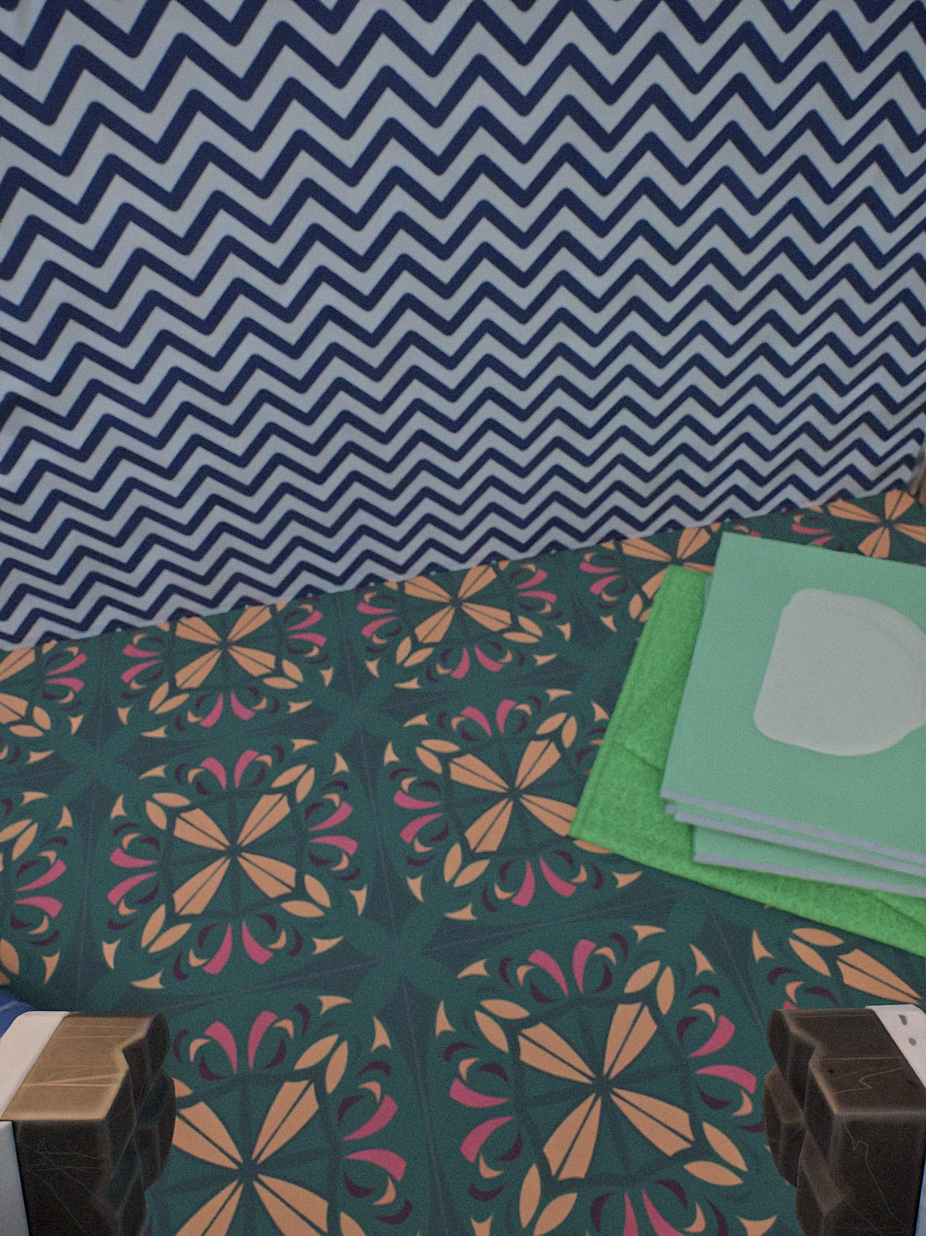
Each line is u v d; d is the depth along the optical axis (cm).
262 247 51.4
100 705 64.1
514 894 52.4
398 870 53.9
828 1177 8.6
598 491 69.0
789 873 50.3
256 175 48.8
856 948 49.2
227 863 54.9
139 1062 9.2
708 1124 43.7
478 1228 41.3
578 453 66.1
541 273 55.9
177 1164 43.8
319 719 62.1
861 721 52.5
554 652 65.1
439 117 48.6
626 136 51.2
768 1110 9.9
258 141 47.6
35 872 55.2
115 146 46.5
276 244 51.5
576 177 52.2
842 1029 9.2
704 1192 41.8
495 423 62.9
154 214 49.1
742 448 68.9
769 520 73.7
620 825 54.4
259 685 64.5
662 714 58.9
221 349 55.2
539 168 51.5
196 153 47.4
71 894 54.0
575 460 66.5
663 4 47.0
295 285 53.3
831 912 49.8
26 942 52.1
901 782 49.9
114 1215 8.5
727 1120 43.8
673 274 57.7
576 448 65.8
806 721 52.7
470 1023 47.6
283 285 53.2
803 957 49.0
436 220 52.3
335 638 67.3
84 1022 9.4
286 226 50.9
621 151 51.7
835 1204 8.4
